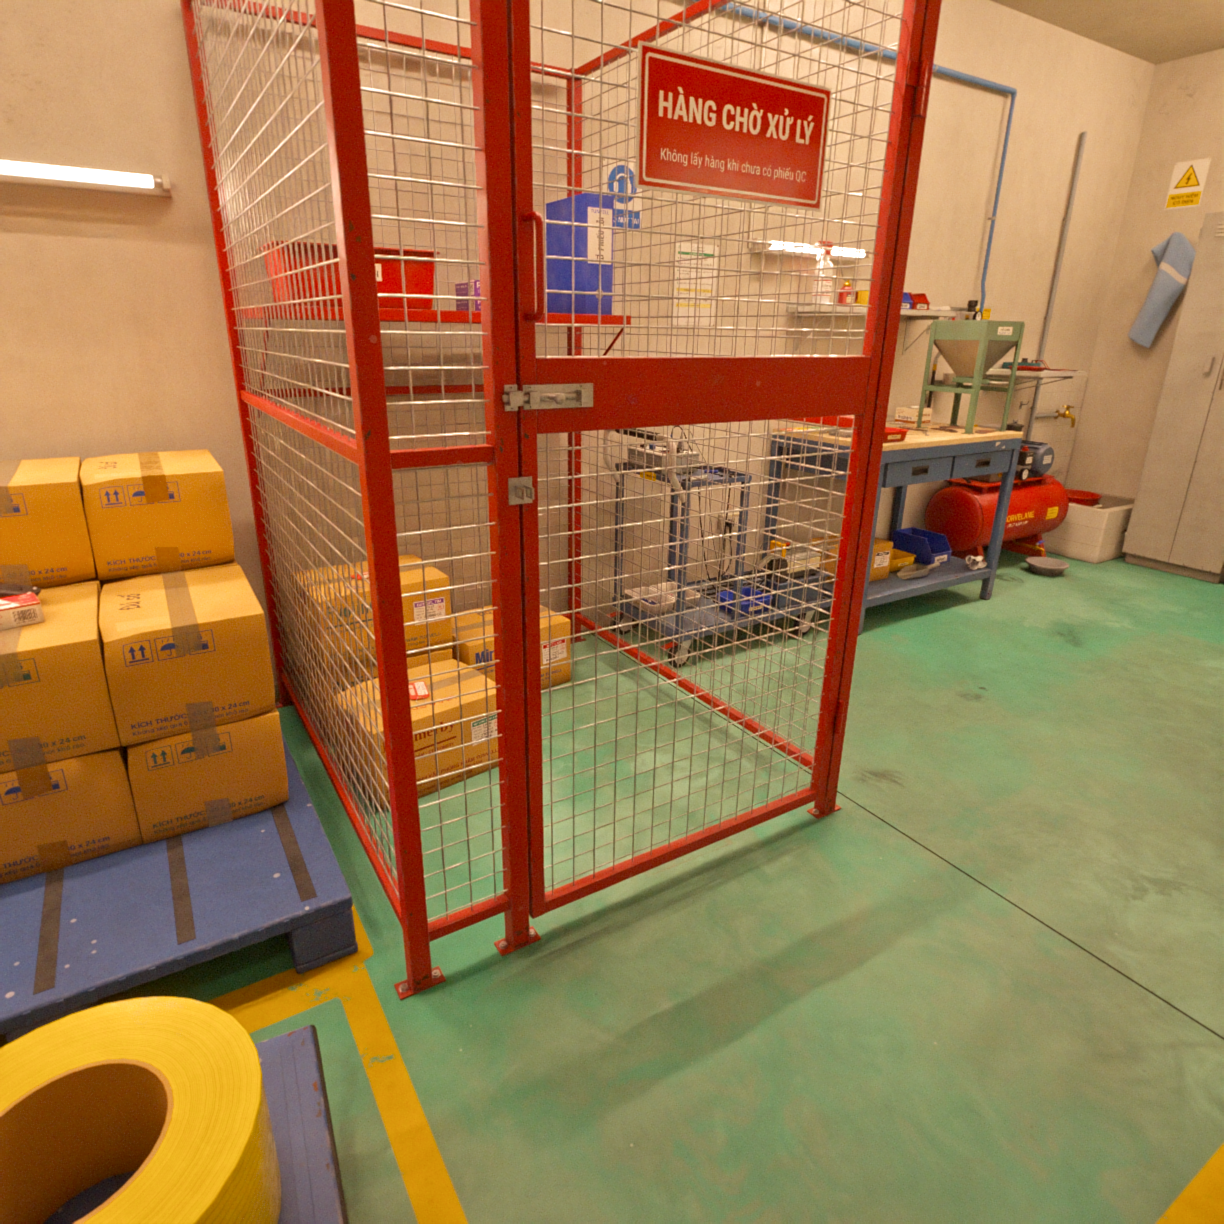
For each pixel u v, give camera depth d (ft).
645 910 5.484
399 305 6.779
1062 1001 4.785
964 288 12.628
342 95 3.173
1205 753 7.689
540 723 4.667
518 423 4.051
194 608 5.396
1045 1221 3.591
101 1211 2.561
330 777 6.362
